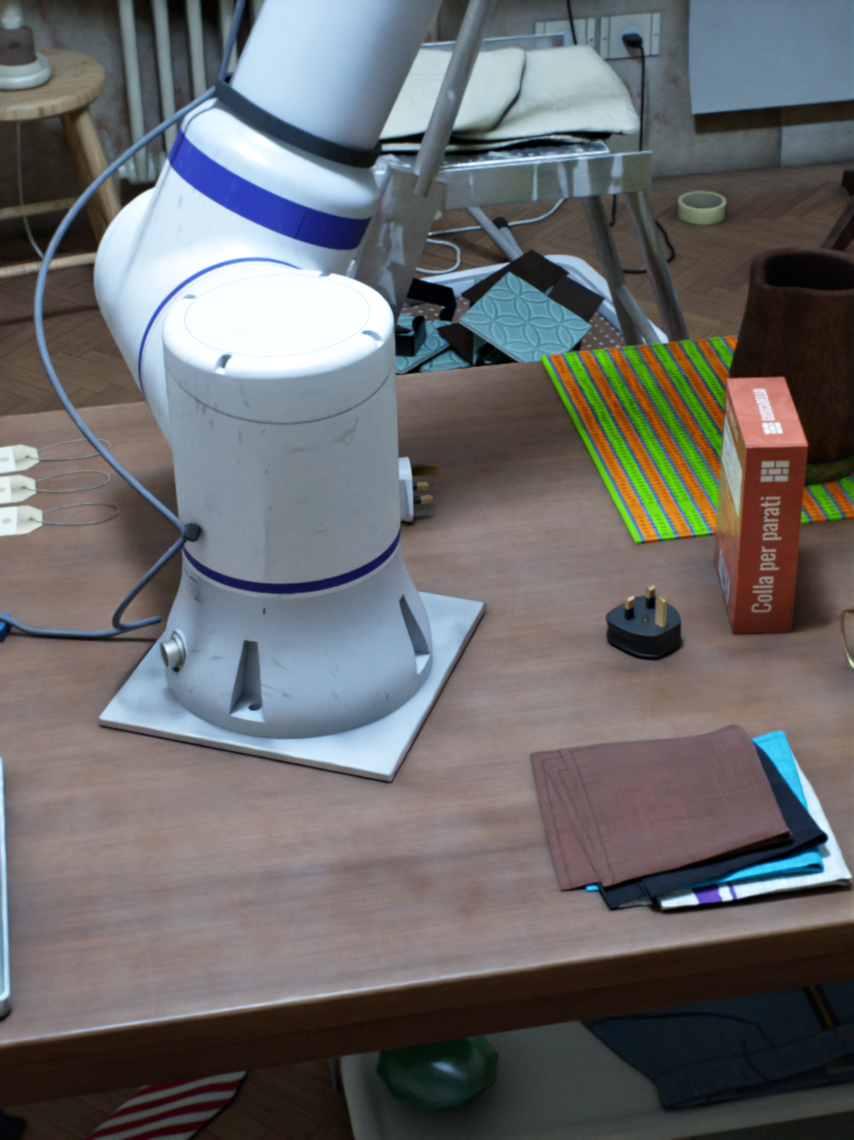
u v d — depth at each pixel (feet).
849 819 4.685
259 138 4.982
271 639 4.847
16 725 5.036
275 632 4.839
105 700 5.114
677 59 13.683
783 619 5.273
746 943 4.389
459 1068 6.695
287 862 4.601
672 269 12.885
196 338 4.604
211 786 4.827
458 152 6.712
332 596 4.819
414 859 4.601
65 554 5.673
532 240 13.284
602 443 6.104
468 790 4.797
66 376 11.858
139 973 4.320
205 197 5.010
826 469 5.845
